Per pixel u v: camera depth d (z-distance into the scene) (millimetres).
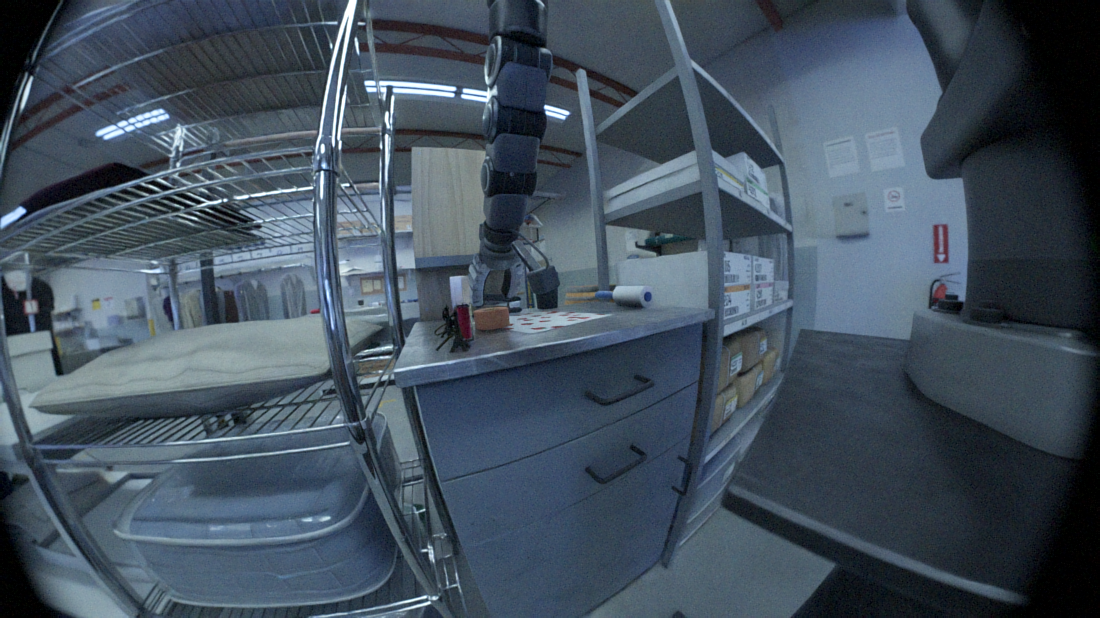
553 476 323
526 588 333
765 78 1145
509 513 298
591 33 1363
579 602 416
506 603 318
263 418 1551
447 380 248
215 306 438
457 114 2355
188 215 190
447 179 570
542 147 3278
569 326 372
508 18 131
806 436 69
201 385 150
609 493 385
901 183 612
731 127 582
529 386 291
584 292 2165
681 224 781
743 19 939
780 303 714
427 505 489
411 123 2352
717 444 547
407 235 2836
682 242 2324
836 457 53
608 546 417
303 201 2251
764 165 783
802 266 1327
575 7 1125
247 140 443
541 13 135
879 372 91
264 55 193
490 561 293
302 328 272
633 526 445
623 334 322
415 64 1519
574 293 2243
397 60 1424
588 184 3570
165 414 145
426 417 241
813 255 1240
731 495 59
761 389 775
